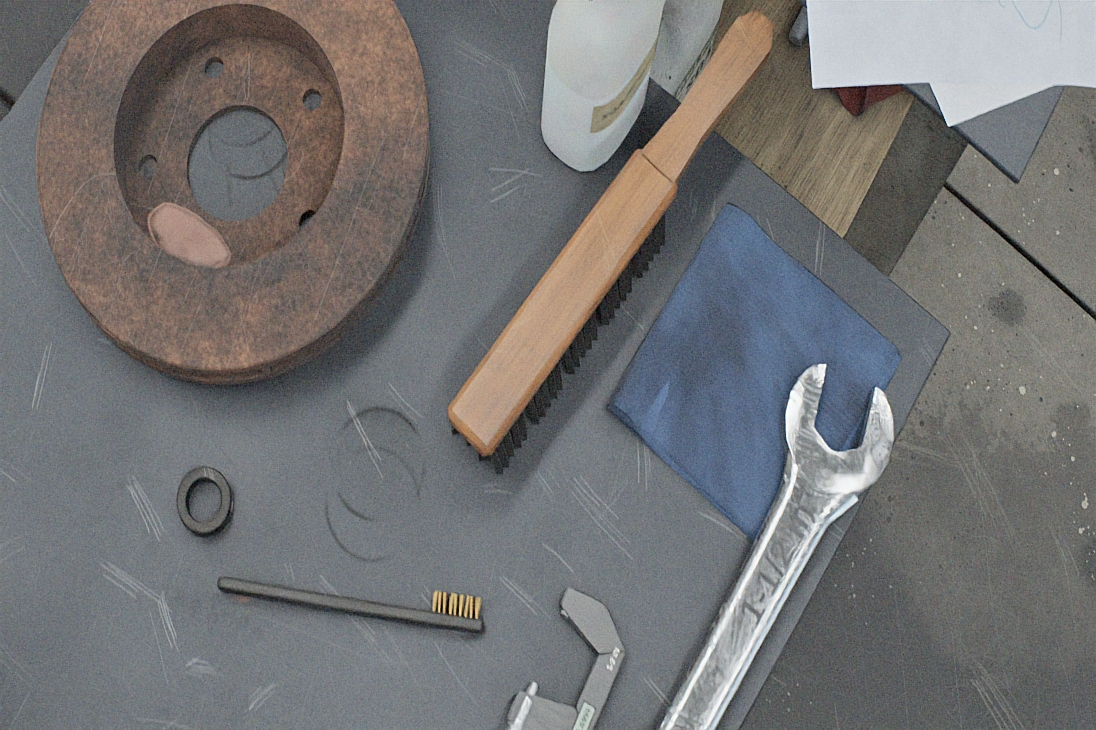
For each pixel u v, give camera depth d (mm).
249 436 1022
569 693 987
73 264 994
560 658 993
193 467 1015
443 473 1022
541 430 1033
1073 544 1834
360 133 1028
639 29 954
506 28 1112
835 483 1013
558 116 1031
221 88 1081
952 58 986
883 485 1844
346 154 1023
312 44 1058
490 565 1007
